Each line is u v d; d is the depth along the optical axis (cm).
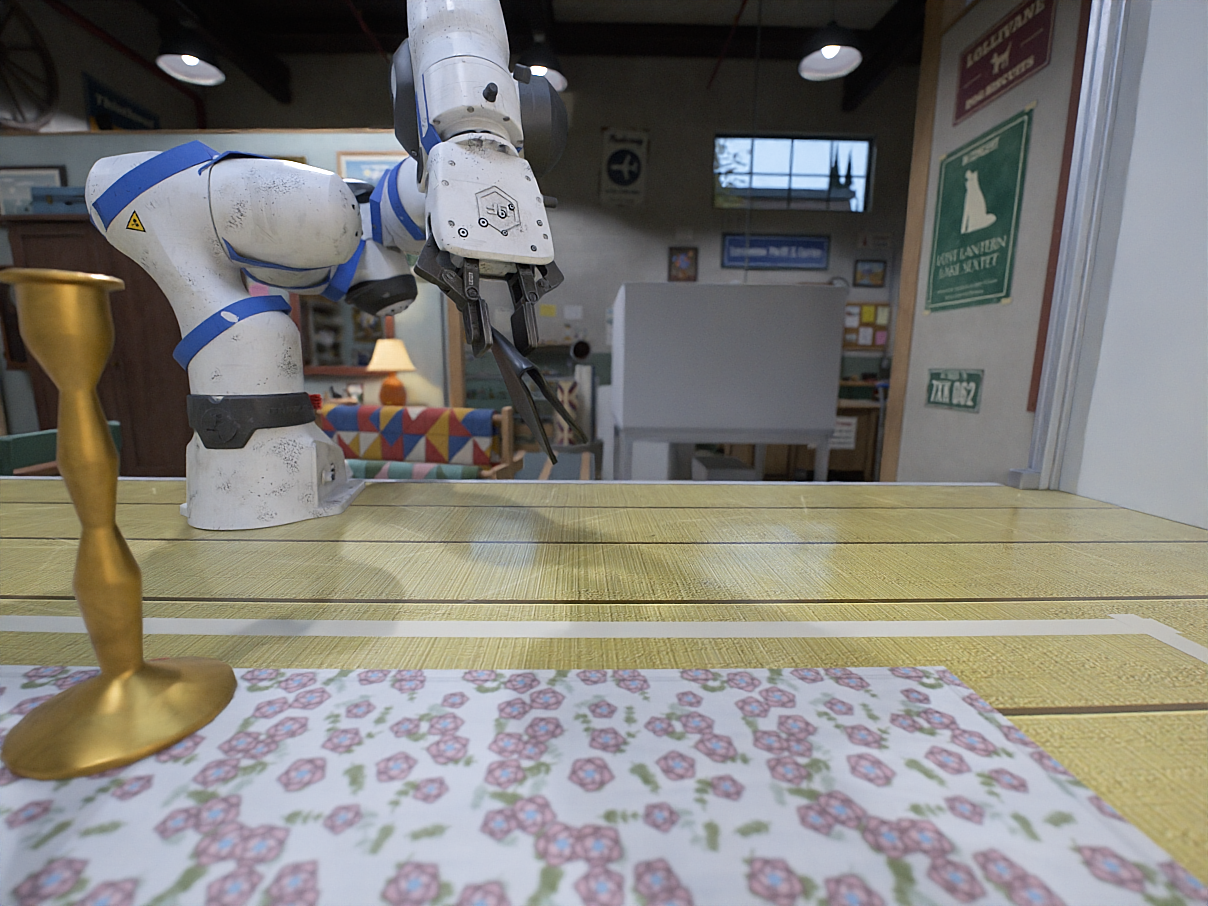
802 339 265.2
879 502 69.4
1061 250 73.9
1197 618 37.2
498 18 45.0
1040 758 23.5
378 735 24.7
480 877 17.9
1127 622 36.6
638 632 34.9
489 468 184.8
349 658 31.4
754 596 40.6
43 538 51.1
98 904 16.5
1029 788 21.8
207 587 40.8
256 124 624.1
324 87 617.6
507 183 43.8
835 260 655.9
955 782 22.2
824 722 26.0
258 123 623.9
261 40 585.1
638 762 23.3
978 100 182.4
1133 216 66.6
